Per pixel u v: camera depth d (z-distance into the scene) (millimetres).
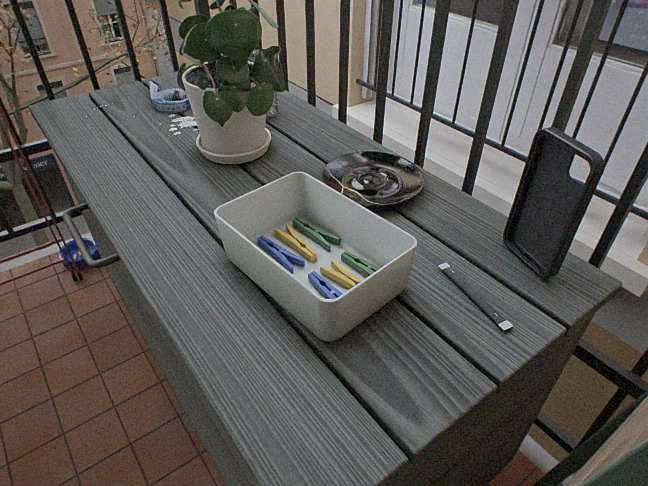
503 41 612
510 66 1580
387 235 517
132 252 578
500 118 1691
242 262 528
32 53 1074
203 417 664
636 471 148
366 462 378
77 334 1112
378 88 842
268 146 787
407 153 1784
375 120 884
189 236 602
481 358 456
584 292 524
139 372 1030
